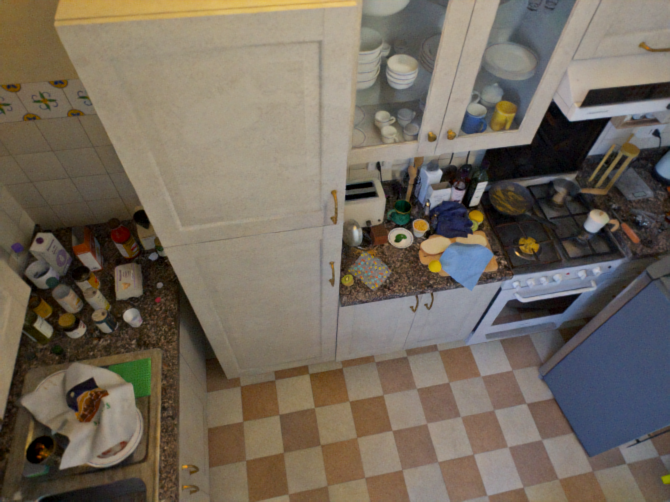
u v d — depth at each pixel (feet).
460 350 9.186
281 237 5.106
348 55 3.438
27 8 4.478
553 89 5.209
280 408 8.412
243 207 4.587
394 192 7.619
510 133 5.659
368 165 7.052
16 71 4.950
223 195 4.393
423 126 5.280
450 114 5.212
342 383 8.719
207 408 8.369
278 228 4.965
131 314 6.078
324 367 8.889
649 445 8.251
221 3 3.082
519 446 8.167
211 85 3.422
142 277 6.518
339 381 8.739
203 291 5.690
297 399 8.517
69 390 5.341
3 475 5.016
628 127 7.239
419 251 6.879
